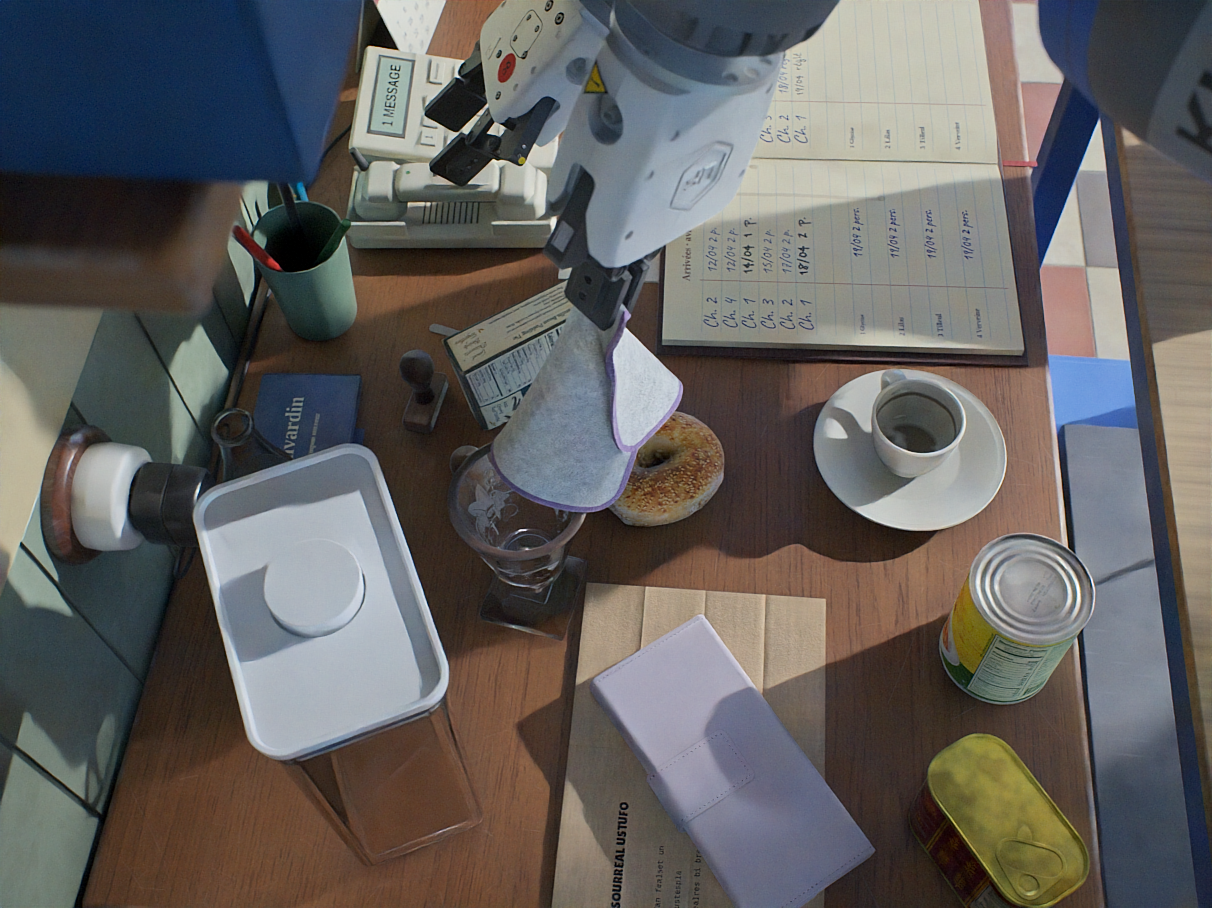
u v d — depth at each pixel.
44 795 0.790
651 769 0.844
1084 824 0.841
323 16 0.281
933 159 1.133
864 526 0.957
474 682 0.903
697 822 0.824
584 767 0.865
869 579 0.935
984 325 1.034
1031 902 0.740
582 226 0.600
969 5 1.222
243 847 0.849
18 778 0.757
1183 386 1.024
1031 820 0.763
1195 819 0.887
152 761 0.881
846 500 0.948
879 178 1.118
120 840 0.854
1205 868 0.864
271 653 0.659
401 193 1.067
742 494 0.974
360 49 1.200
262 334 1.064
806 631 0.911
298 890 0.834
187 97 0.262
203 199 0.283
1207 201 1.120
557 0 0.856
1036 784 0.773
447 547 0.958
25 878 0.773
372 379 1.038
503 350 0.937
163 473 0.788
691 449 0.960
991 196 1.104
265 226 1.010
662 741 0.851
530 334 0.940
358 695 0.646
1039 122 2.199
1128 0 0.373
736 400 1.017
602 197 0.577
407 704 0.639
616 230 0.583
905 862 0.832
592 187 0.588
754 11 0.498
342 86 1.210
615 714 0.863
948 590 0.929
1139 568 1.492
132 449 0.793
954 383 0.997
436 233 1.088
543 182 1.084
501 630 0.923
